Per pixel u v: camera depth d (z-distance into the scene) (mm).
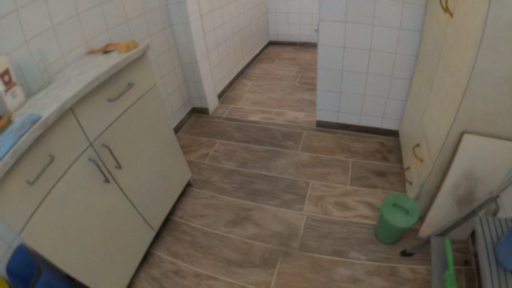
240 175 1426
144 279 909
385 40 1243
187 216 1203
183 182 1232
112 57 733
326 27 1283
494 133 717
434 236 834
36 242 412
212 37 1798
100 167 693
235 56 2256
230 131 1749
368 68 1379
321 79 1505
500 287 446
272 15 2880
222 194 1319
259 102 2035
